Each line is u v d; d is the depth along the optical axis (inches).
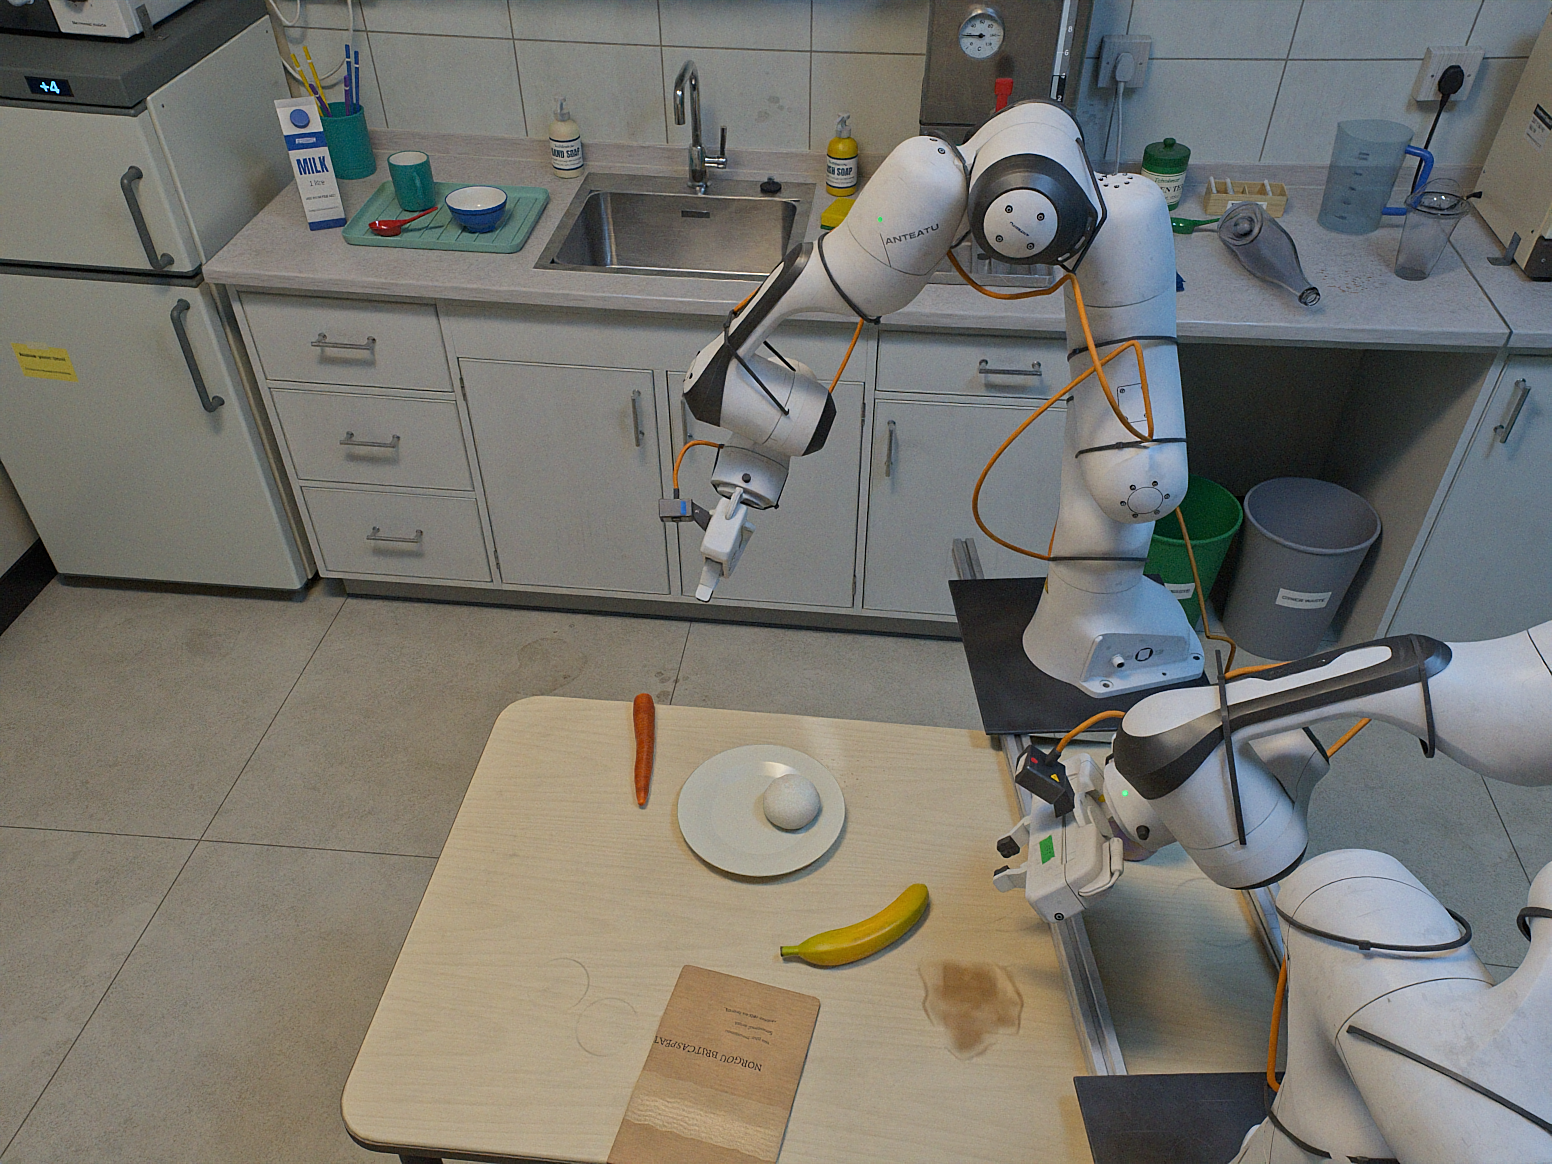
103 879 91.03
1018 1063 48.44
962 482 96.30
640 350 92.10
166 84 88.41
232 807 95.87
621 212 102.57
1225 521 105.13
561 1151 45.99
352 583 113.59
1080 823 46.46
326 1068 79.70
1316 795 96.17
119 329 96.10
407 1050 49.07
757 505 61.46
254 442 102.19
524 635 110.47
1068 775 50.08
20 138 87.21
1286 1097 37.17
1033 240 46.32
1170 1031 49.49
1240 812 39.72
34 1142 76.84
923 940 52.55
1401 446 99.00
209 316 94.78
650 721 61.12
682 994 50.48
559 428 97.48
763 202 100.57
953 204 49.00
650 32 99.14
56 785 97.84
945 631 109.03
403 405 97.86
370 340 93.96
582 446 98.33
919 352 89.51
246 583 111.82
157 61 87.20
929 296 87.49
